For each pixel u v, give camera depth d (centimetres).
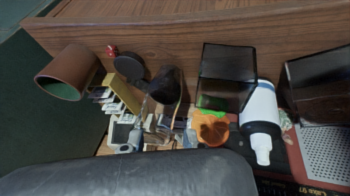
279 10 23.4
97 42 32.8
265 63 29.9
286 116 31.9
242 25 25.4
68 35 32.8
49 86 33.4
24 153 43.3
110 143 51.6
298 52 27.5
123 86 41.3
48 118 47.7
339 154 34.7
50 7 47.7
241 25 25.4
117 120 51.2
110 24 29.2
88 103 59.9
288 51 27.6
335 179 32.5
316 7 22.6
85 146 59.9
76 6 37.1
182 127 40.7
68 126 53.3
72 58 31.9
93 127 62.7
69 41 33.9
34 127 44.8
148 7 32.7
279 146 37.9
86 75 32.8
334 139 36.3
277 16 23.8
